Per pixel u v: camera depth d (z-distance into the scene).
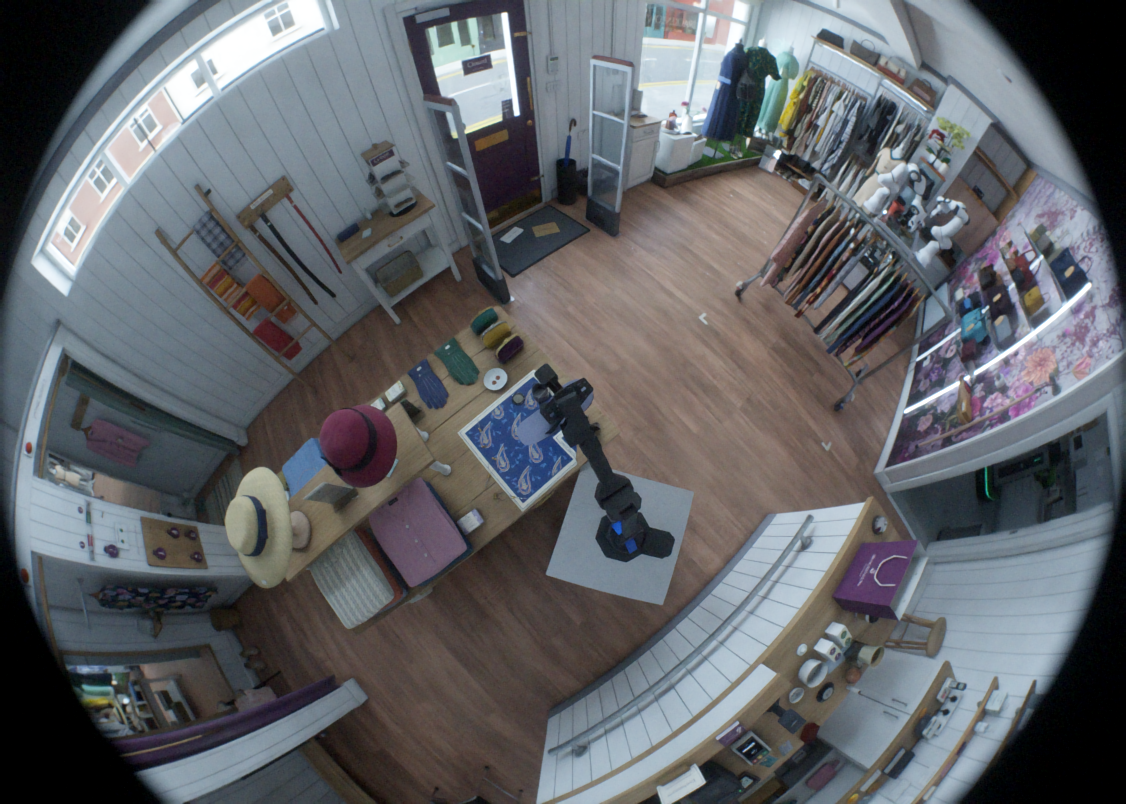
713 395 2.056
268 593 1.547
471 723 1.282
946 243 1.166
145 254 0.636
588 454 0.761
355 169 1.478
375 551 0.962
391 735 1.182
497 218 2.683
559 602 1.618
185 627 0.865
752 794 0.706
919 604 1.128
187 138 0.473
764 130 2.868
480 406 1.251
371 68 0.984
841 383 2.047
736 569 1.491
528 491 1.123
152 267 0.725
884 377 2.047
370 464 0.746
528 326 2.306
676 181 2.956
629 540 1.004
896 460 1.553
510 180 2.422
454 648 1.503
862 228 2.718
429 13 0.832
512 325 1.388
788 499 1.756
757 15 1.577
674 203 2.856
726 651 0.930
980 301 1.004
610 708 1.049
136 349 0.834
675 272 2.472
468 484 1.138
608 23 1.421
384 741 1.149
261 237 1.270
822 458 1.837
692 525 1.751
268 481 0.699
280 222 1.346
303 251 1.626
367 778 0.938
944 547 1.191
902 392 1.968
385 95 1.195
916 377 1.848
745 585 1.275
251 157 0.895
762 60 1.829
